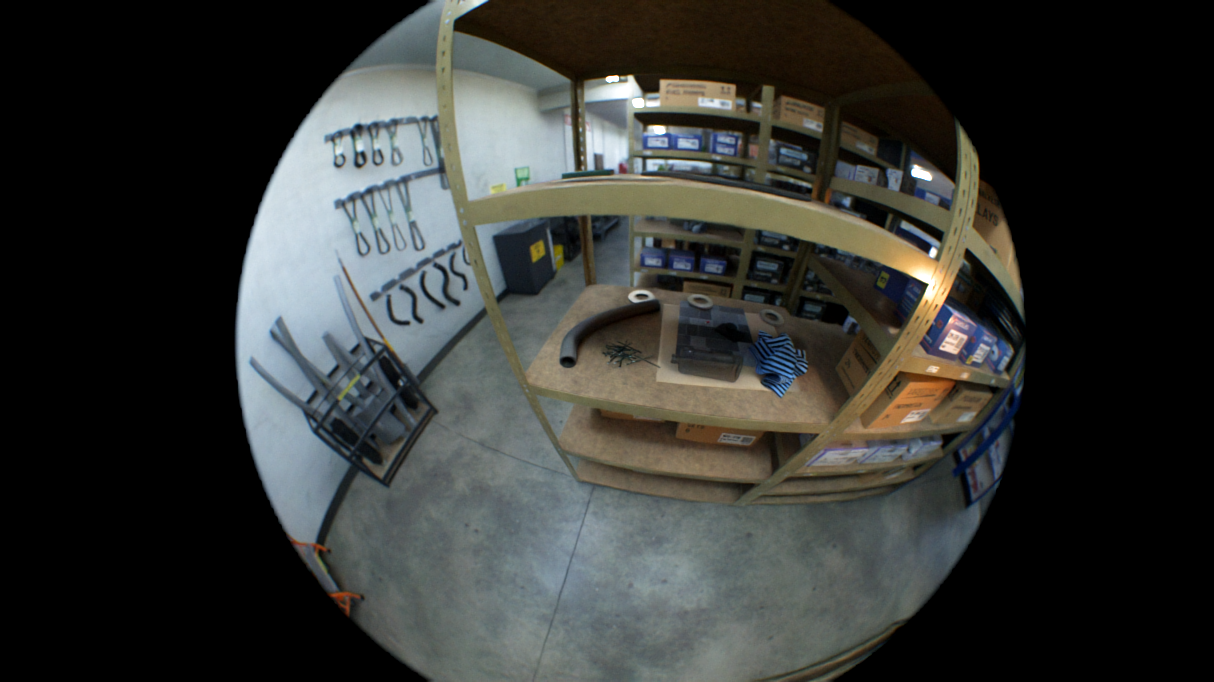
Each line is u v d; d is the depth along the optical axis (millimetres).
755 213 263
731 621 591
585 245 970
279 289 388
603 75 510
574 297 2780
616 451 912
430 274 1689
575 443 936
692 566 847
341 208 717
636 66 475
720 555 875
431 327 1796
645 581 802
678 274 1904
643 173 435
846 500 948
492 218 338
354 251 927
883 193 323
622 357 690
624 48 356
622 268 3410
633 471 1201
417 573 620
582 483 1211
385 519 795
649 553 915
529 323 2395
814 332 869
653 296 971
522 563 832
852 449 606
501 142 2022
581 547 933
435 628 393
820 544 796
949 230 144
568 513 1072
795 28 132
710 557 874
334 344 776
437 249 1702
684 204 279
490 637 470
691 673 387
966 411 337
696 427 870
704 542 939
